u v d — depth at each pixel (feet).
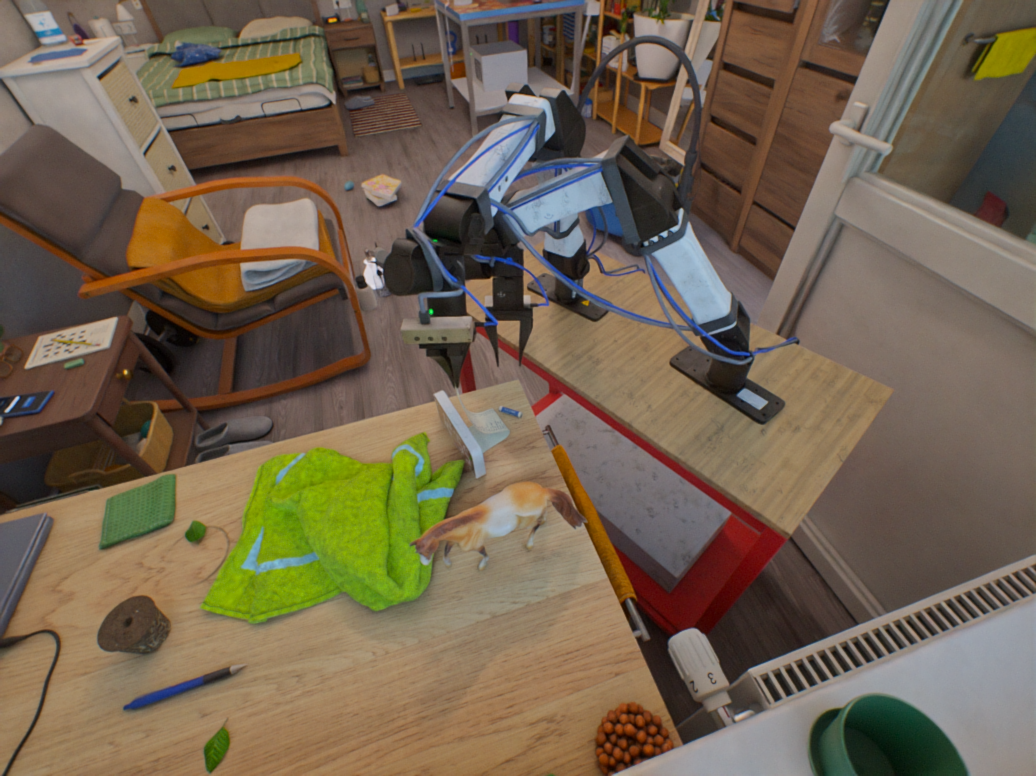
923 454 3.220
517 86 2.250
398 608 2.053
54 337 4.604
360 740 1.737
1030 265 2.360
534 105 2.172
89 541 2.362
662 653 4.023
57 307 5.954
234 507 2.449
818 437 2.518
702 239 8.529
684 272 2.323
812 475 2.364
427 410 2.833
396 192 10.645
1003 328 2.601
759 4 6.376
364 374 6.610
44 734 1.808
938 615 1.940
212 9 14.451
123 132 6.652
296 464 2.454
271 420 6.044
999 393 2.698
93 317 6.576
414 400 6.213
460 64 15.808
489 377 6.426
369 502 2.182
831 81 5.754
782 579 4.383
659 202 2.059
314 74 10.959
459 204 2.028
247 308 5.784
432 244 2.016
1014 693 1.363
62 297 6.085
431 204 1.982
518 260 2.686
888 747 1.257
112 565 2.267
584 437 4.632
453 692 1.825
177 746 1.757
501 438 2.652
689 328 2.498
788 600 4.255
